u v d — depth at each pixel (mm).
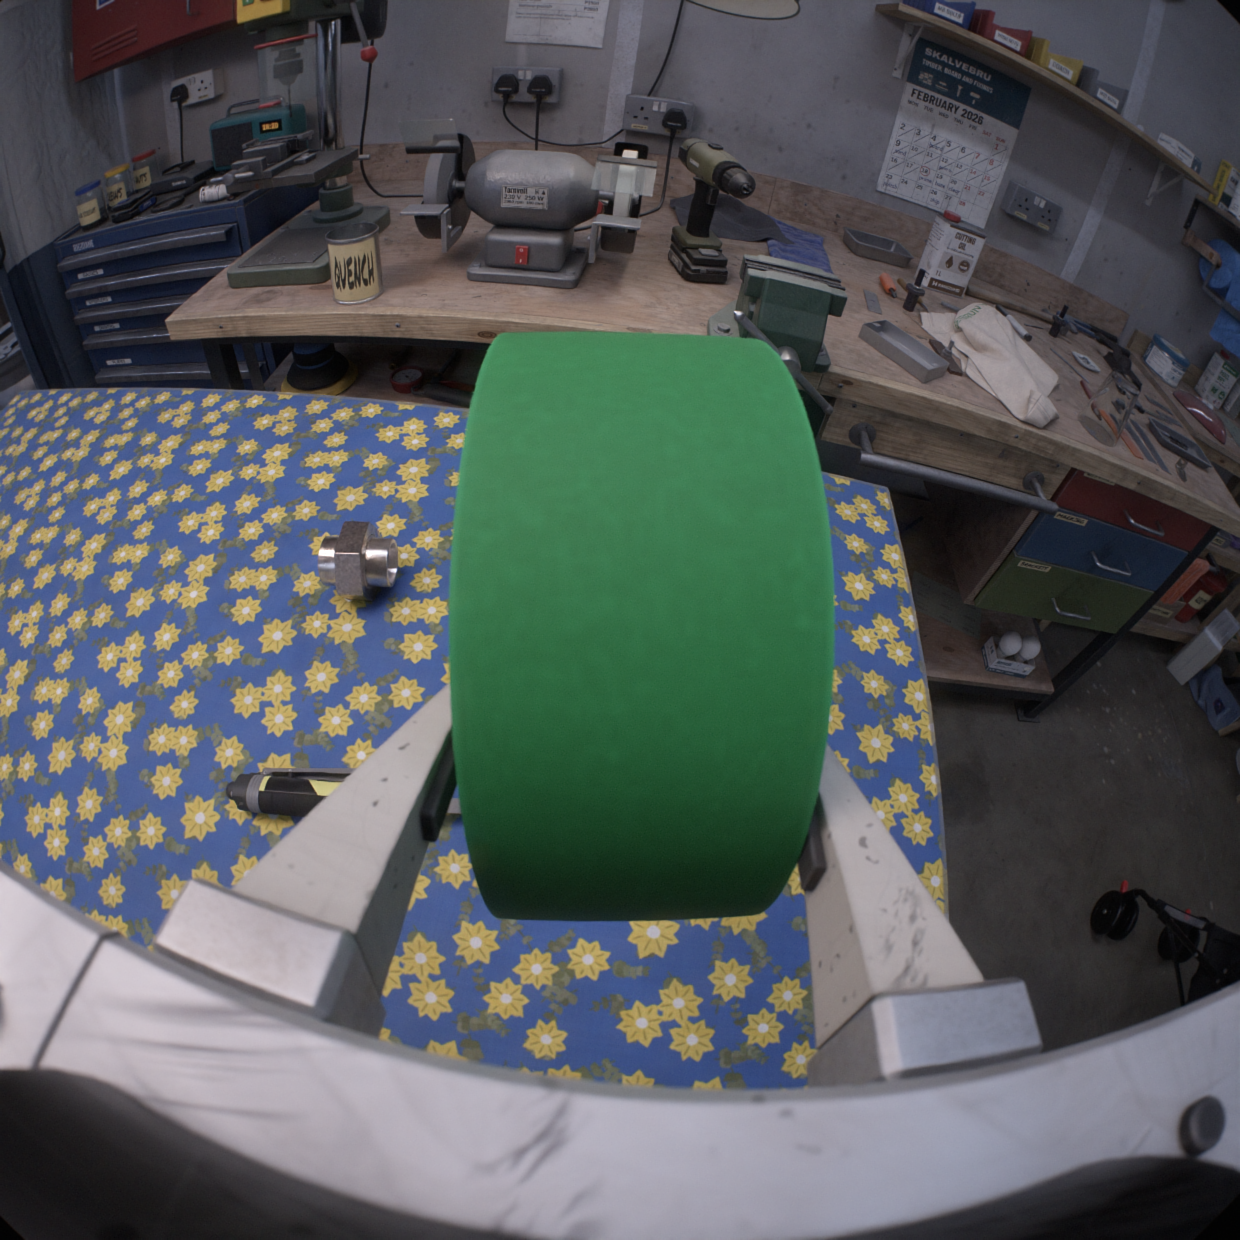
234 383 930
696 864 86
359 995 56
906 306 979
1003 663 1405
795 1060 343
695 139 815
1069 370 997
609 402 85
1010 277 1209
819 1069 61
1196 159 674
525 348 96
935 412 807
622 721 77
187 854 379
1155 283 1080
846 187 1149
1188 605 1588
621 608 76
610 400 86
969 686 1436
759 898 94
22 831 348
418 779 82
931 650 1462
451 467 651
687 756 78
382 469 641
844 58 894
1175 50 513
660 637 76
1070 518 946
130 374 1167
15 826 348
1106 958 1106
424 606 541
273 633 506
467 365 1088
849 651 558
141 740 425
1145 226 967
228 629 502
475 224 1007
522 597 76
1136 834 1329
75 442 640
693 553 77
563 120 1101
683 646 76
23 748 392
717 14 860
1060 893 1229
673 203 1162
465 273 862
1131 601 1091
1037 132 896
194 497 594
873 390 798
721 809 81
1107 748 1507
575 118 1096
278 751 443
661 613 76
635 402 86
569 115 1090
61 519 556
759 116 1048
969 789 1405
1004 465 881
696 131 1098
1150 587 1046
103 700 439
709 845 84
